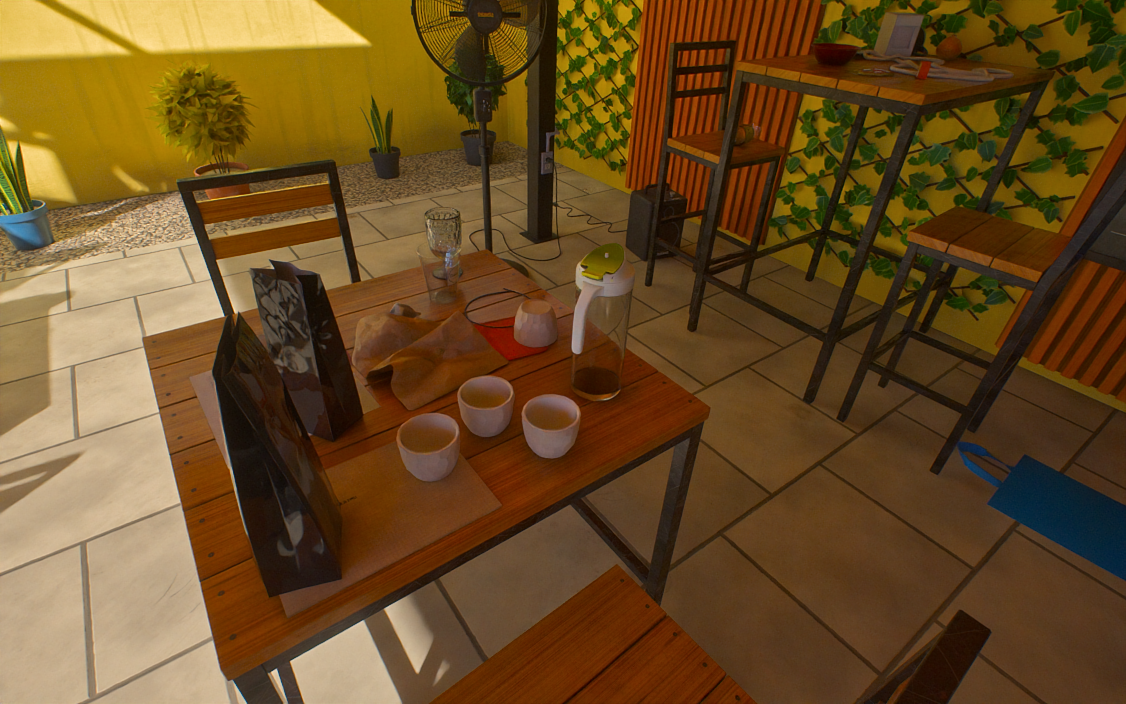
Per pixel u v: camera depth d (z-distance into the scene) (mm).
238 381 537
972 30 2204
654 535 1656
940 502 1795
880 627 1447
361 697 1272
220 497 817
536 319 1122
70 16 3147
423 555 749
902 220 2633
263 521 637
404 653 1355
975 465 1903
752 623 1444
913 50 2223
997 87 1785
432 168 4409
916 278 2664
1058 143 2089
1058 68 2035
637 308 2735
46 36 3129
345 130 4278
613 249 918
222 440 910
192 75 3147
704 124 3340
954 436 1802
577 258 3170
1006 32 2116
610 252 914
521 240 3346
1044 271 1492
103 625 1386
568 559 1581
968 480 1877
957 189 2414
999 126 2197
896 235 2675
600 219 3656
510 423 966
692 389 2229
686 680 890
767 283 2995
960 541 1674
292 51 3837
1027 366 2414
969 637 523
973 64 2082
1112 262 2041
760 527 1692
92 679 1284
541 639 936
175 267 2927
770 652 1385
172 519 1648
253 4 3593
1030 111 2071
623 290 897
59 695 1255
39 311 2541
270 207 1600
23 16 3044
